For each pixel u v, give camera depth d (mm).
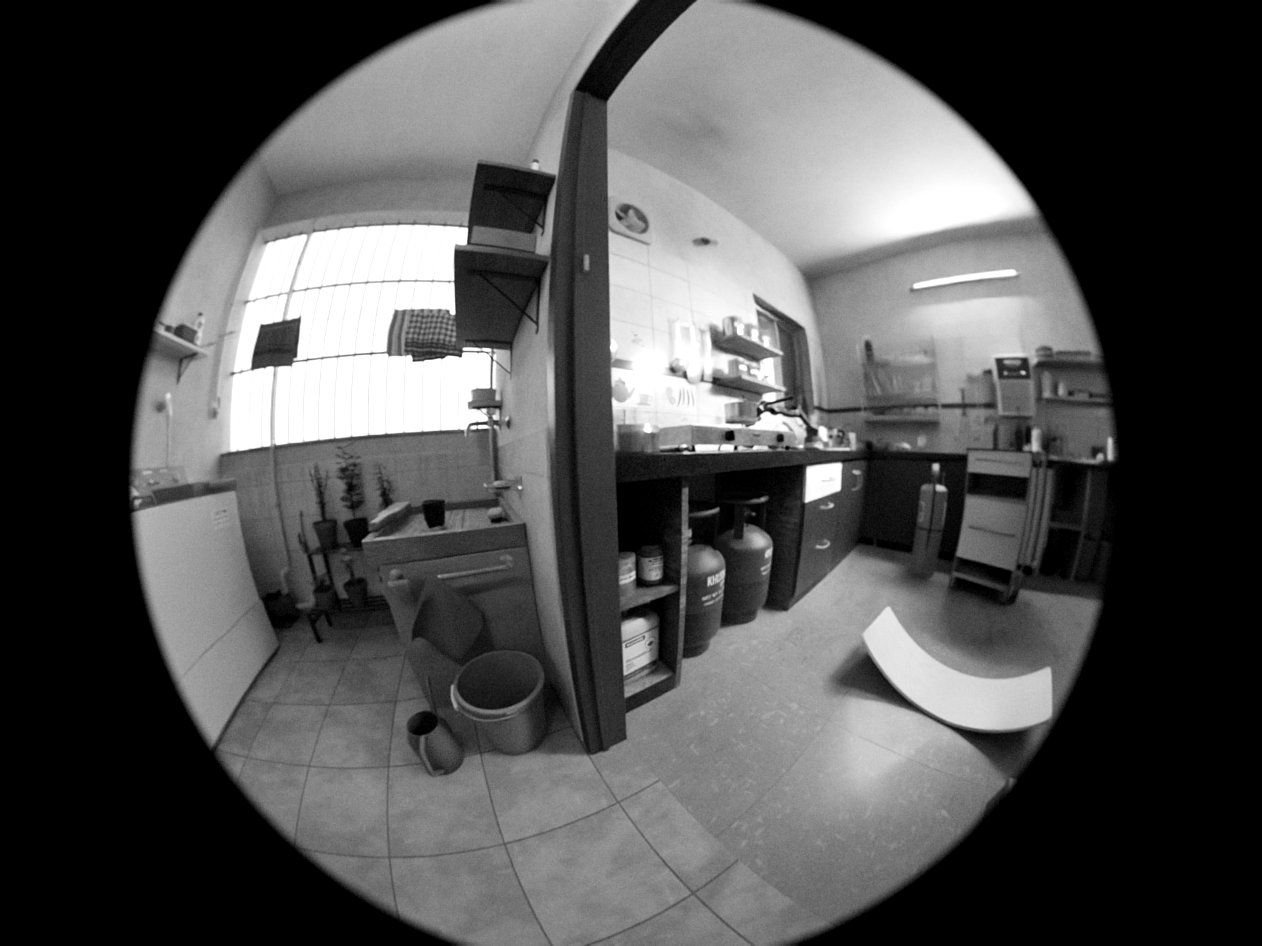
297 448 943
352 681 646
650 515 910
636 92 646
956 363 1341
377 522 666
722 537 1227
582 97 381
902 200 886
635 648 800
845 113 444
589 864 254
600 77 317
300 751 254
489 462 1560
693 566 952
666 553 849
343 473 1009
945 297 1251
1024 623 408
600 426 529
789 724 601
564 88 465
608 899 167
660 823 362
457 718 645
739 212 1633
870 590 1251
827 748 470
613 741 612
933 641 690
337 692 561
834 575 1527
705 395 1555
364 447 1175
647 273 1292
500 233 434
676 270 1391
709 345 1556
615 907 147
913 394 1673
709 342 1552
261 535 802
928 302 1417
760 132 820
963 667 476
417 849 183
